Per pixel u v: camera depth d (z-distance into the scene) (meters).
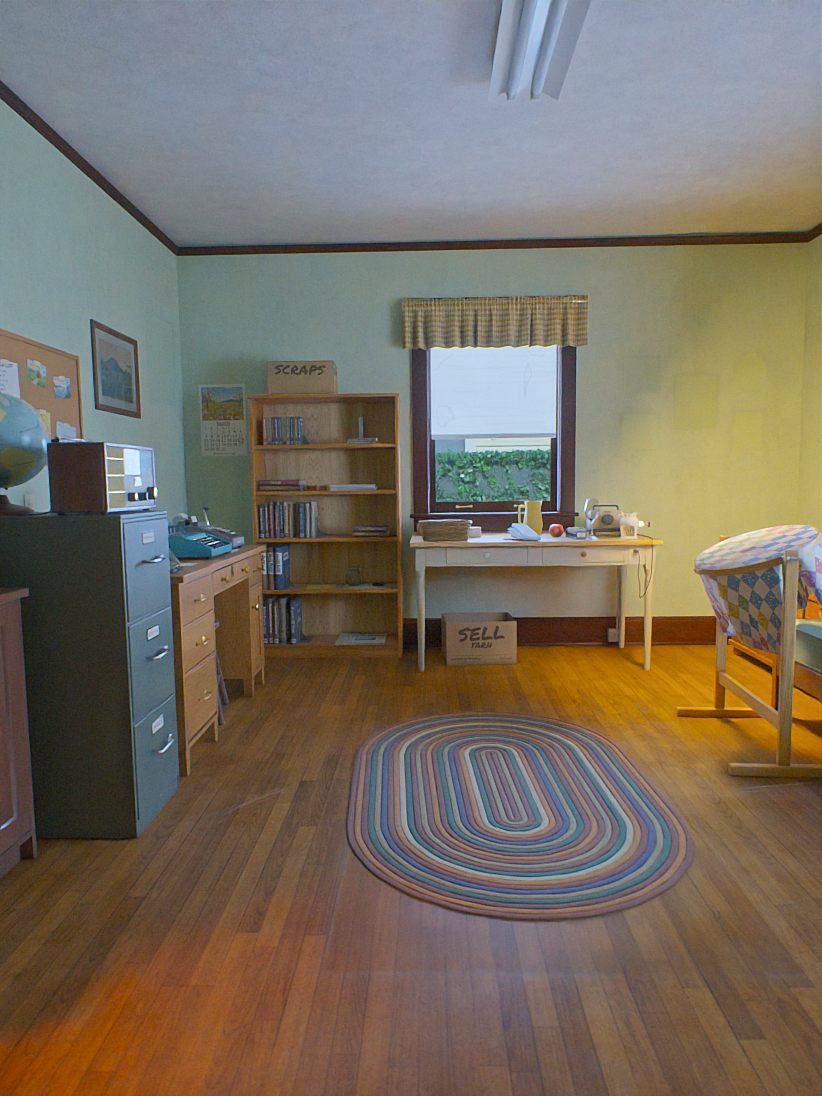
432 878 1.976
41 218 2.984
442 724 3.230
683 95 2.867
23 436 2.233
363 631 4.767
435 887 1.935
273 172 3.527
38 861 2.102
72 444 2.109
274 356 4.635
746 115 3.032
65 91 2.781
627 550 4.045
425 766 2.755
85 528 2.132
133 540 2.208
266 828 2.286
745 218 4.234
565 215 4.150
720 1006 1.490
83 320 3.339
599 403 4.613
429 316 4.505
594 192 3.823
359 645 4.488
